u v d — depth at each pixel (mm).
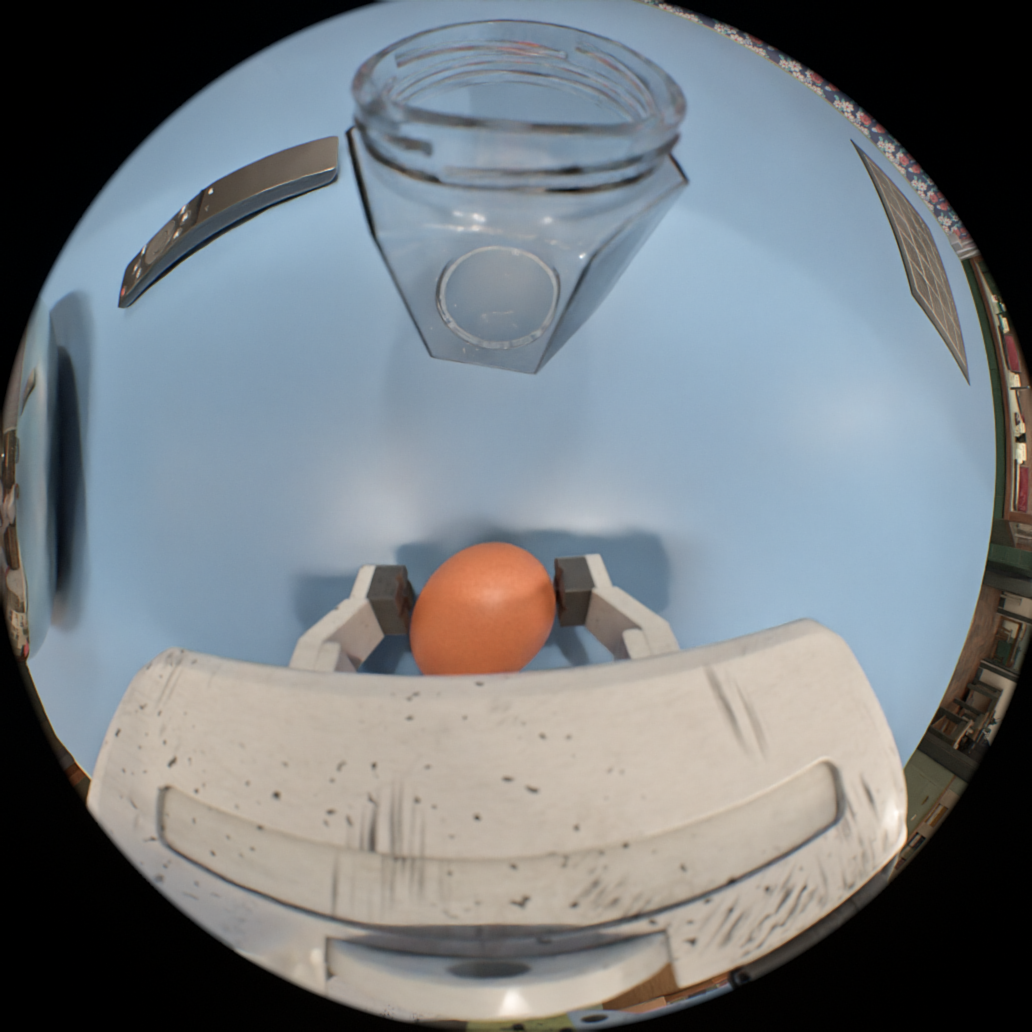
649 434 137
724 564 146
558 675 68
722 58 106
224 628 128
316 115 99
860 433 149
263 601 129
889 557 163
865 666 172
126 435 111
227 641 129
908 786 817
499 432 132
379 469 129
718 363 137
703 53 105
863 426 149
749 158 125
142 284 93
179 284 106
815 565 153
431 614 99
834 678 57
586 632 143
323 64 86
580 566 109
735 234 131
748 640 72
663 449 138
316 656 76
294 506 127
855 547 156
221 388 118
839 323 141
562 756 53
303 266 116
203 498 122
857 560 158
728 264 132
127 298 92
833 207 134
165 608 123
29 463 54
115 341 102
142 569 120
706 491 142
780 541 148
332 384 124
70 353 92
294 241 113
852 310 142
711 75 111
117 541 116
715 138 122
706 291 133
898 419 153
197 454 119
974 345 174
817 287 138
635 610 92
